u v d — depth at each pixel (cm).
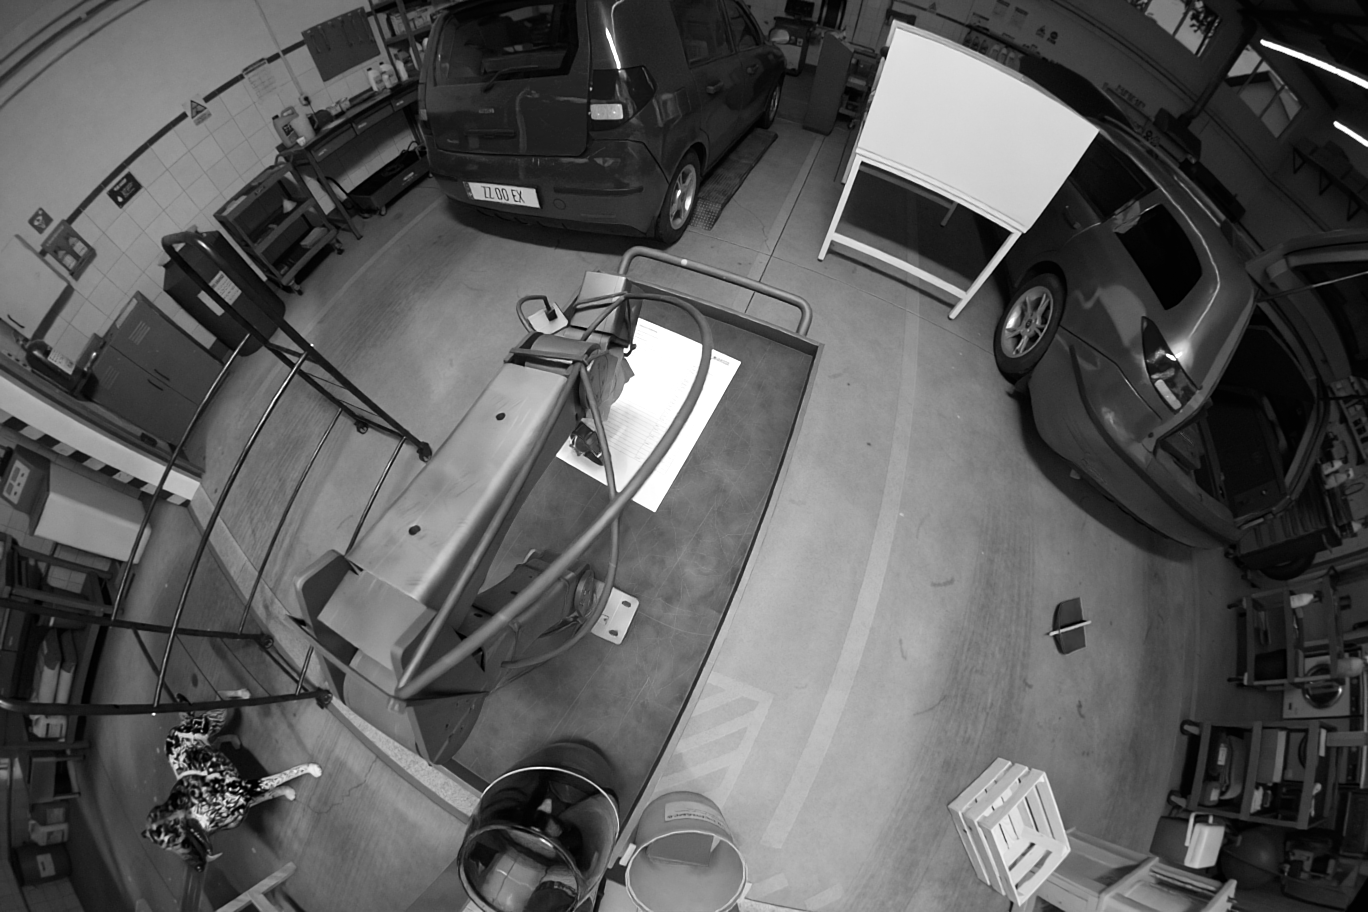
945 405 169.0
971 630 122.7
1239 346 56.6
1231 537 70.7
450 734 16.3
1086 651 111.0
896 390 172.0
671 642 51.0
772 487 59.7
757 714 114.5
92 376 78.6
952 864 78.3
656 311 77.0
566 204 161.1
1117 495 106.4
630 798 40.9
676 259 76.2
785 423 66.1
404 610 15.0
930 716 109.3
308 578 13.0
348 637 13.4
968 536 140.1
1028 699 106.3
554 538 57.3
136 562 115.0
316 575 13.5
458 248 219.4
